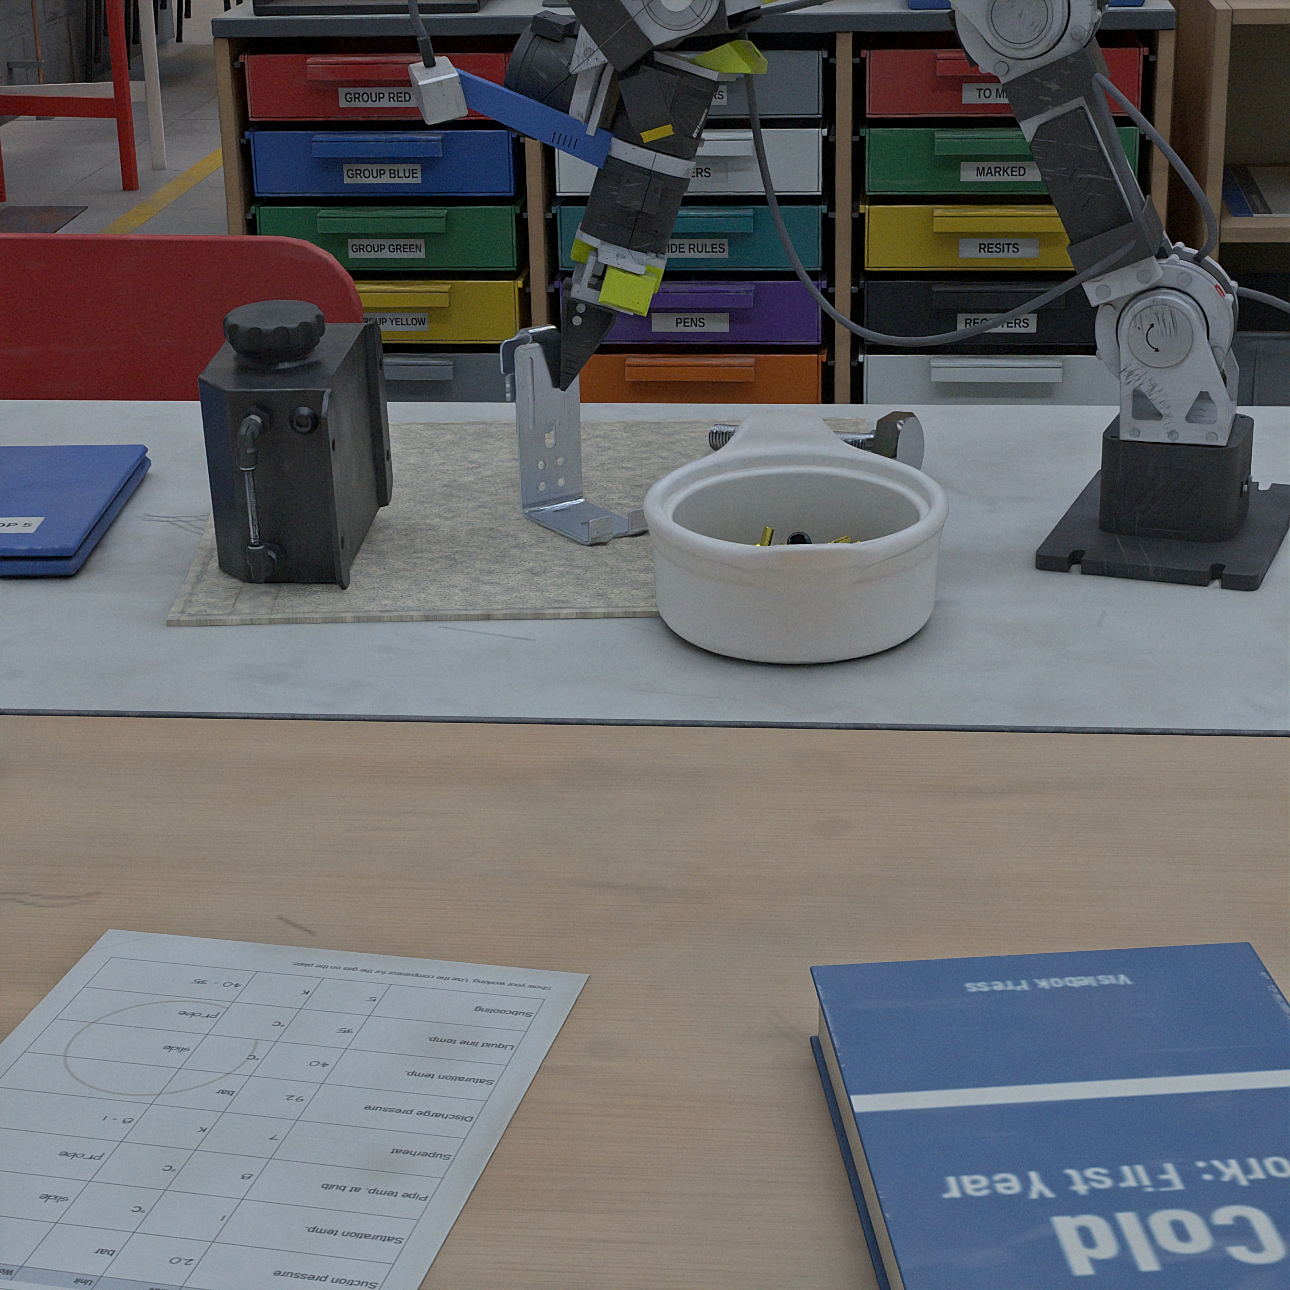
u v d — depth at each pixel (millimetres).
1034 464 1707
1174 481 1515
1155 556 1499
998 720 1298
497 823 1195
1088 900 1109
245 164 3043
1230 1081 904
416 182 3000
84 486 1631
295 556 1494
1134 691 1330
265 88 2979
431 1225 886
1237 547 1511
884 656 1385
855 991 971
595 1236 880
